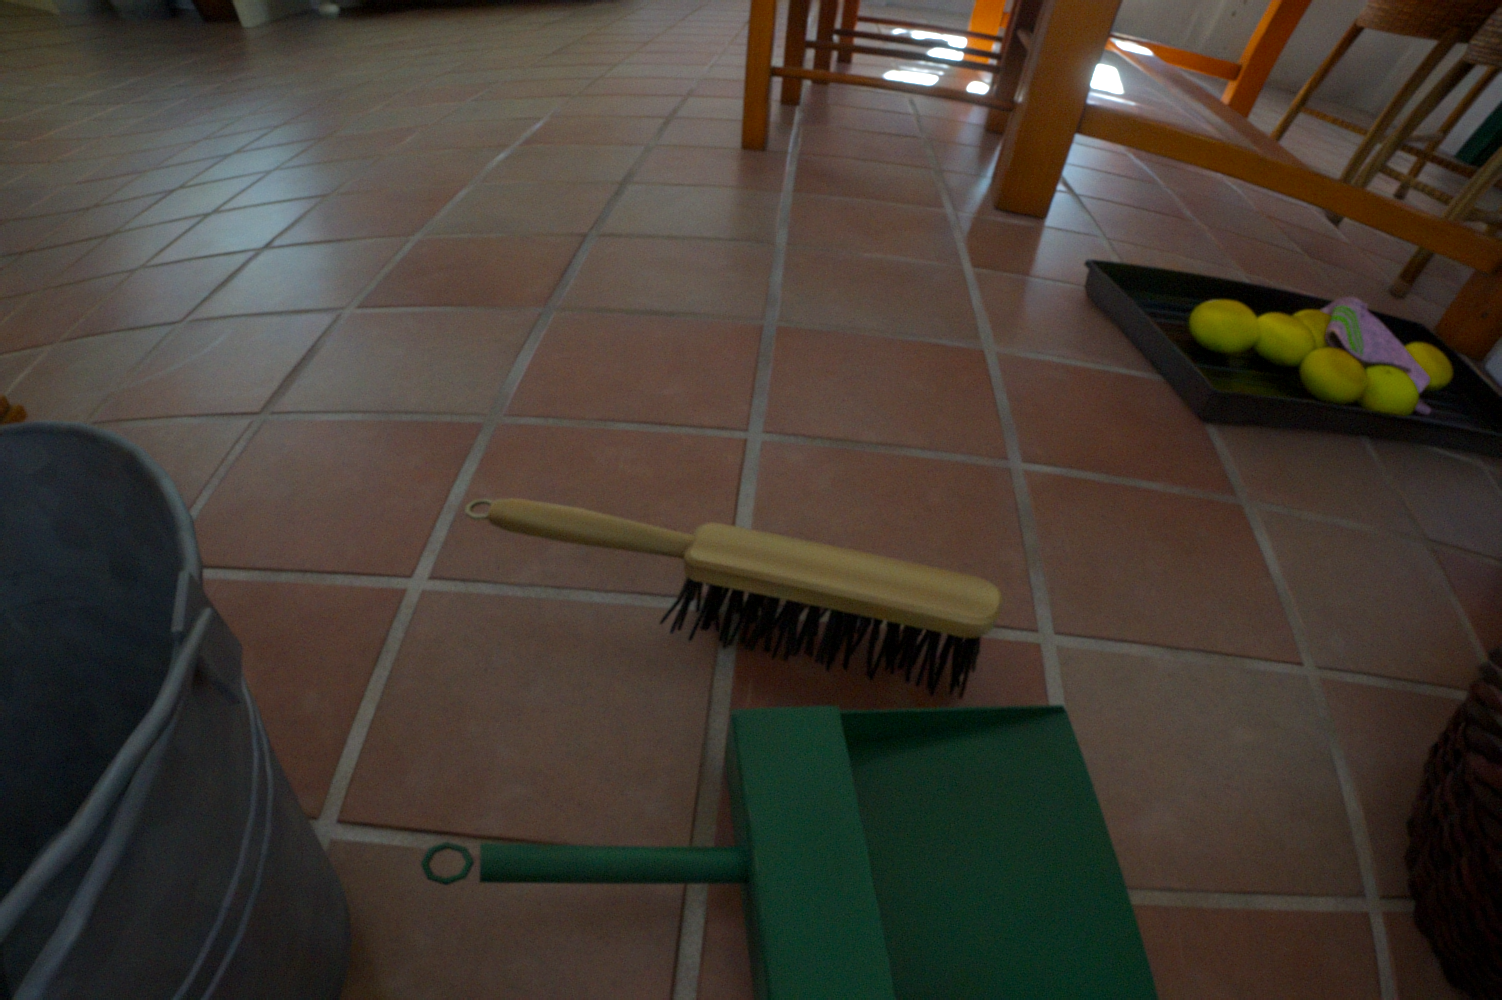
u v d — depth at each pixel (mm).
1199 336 762
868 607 467
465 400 650
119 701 376
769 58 873
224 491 583
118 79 1639
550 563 556
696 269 791
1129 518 622
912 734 500
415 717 486
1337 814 490
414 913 423
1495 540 675
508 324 716
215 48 1907
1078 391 714
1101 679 534
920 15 2368
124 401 649
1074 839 469
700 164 979
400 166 978
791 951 372
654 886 441
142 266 826
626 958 419
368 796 457
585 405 652
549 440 625
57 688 358
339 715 484
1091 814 478
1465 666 573
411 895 428
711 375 683
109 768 154
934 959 427
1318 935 445
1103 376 734
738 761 422
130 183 1063
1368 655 567
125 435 621
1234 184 1241
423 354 686
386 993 400
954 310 778
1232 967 433
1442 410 805
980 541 594
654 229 844
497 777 469
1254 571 603
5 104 1443
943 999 415
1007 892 449
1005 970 425
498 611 532
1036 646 545
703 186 932
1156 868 464
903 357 719
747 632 517
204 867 213
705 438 636
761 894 386
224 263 806
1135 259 911
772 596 477
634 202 889
